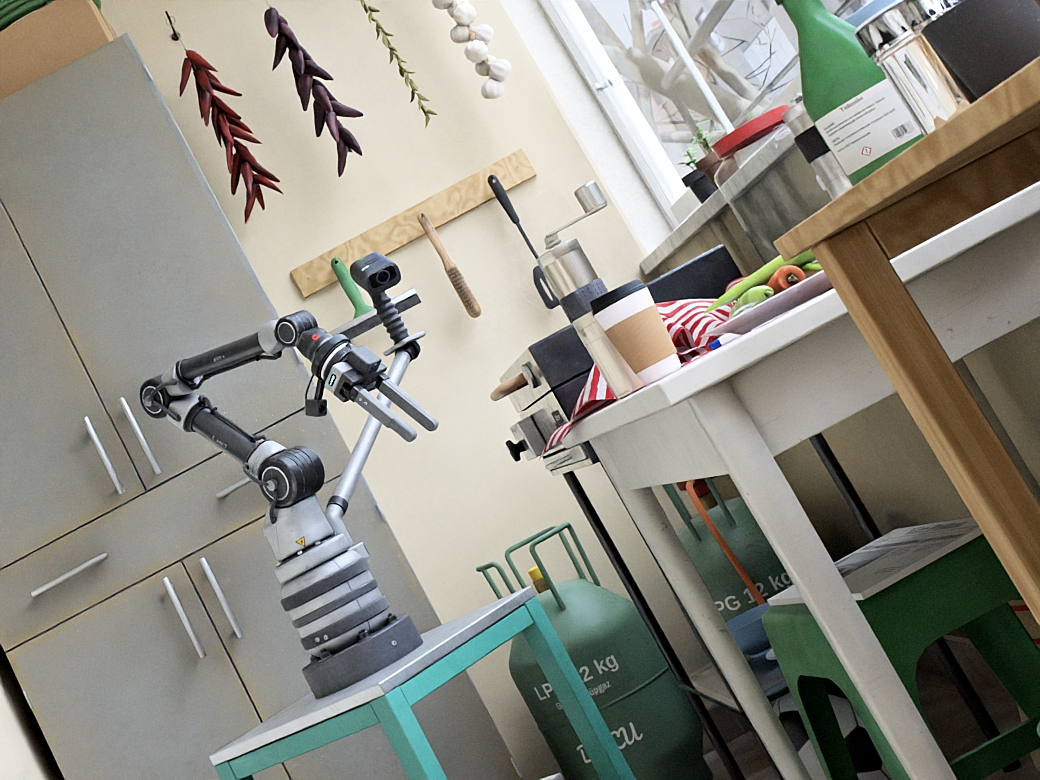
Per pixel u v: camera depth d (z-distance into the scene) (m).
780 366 1.573
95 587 3.307
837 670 1.912
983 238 1.534
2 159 3.476
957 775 2.125
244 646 3.254
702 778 3.274
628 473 2.163
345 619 2.337
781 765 2.147
